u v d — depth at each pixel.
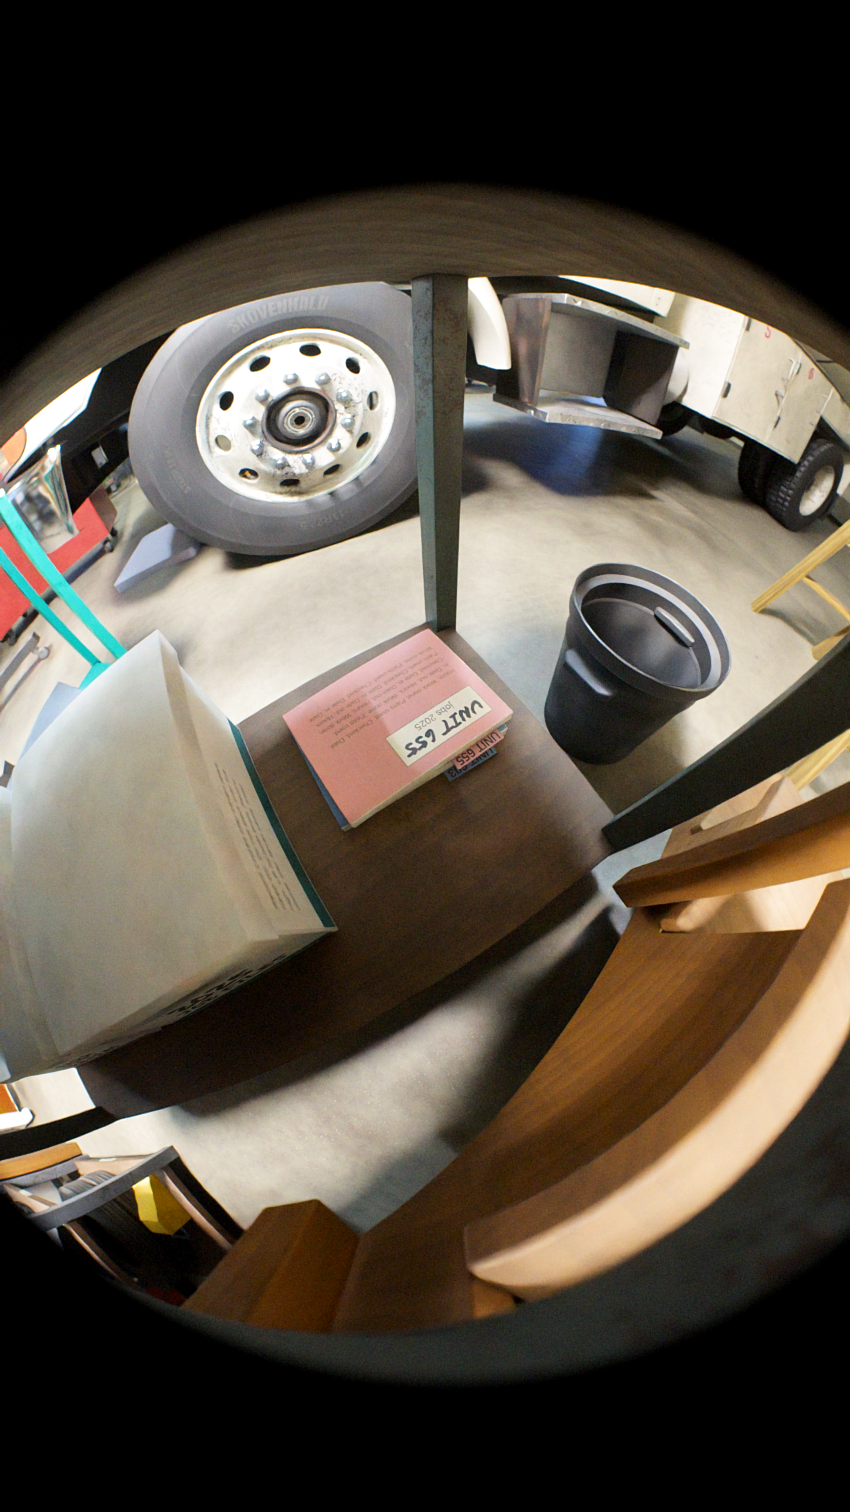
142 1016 0.209
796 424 0.669
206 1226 0.258
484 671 0.616
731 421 0.782
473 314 0.433
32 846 0.227
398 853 0.501
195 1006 0.342
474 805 0.528
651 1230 0.055
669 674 0.679
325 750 0.512
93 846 0.234
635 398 0.825
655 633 0.663
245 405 0.491
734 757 0.244
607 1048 0.203
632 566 0.564
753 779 0.235
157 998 0.194
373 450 0.832
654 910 0.397
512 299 0.414
